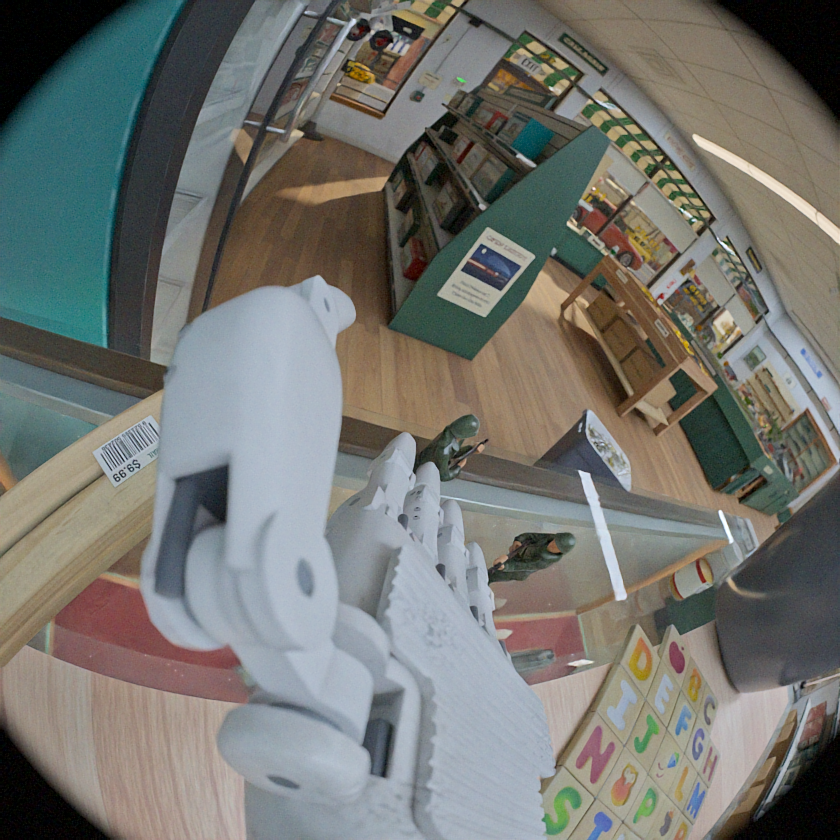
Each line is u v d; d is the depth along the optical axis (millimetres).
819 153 1225
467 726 53
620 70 3302
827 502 290
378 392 1762
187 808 87
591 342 3938
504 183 1594
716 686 320
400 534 91
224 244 891
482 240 1718
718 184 4549
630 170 4735
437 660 59
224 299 1591
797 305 5376
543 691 224
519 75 3695
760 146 2147
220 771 111
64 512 110
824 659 210
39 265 309
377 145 4349
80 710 89
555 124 1573
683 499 3028
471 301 1998
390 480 129
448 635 68
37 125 163
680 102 2894
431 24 3011
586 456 1455
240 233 1937
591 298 5335
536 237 1715
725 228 5282
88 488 122
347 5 1508
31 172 207
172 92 219
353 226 2666
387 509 109
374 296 2217
